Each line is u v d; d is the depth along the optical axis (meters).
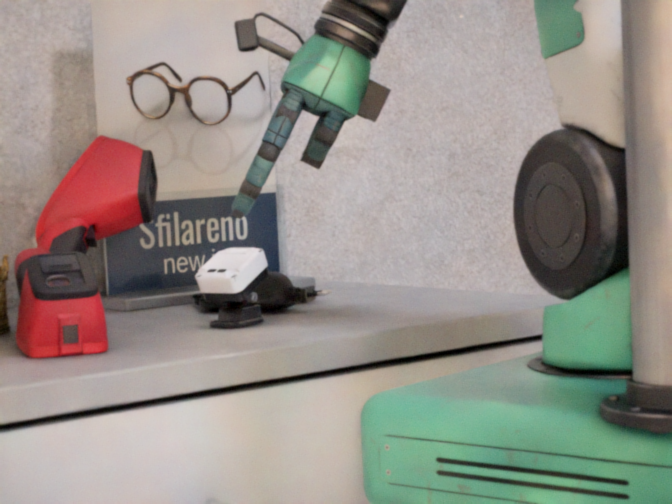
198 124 1.579
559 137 1.027
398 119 1.861
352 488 1.237
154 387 1.110
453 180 1.920
